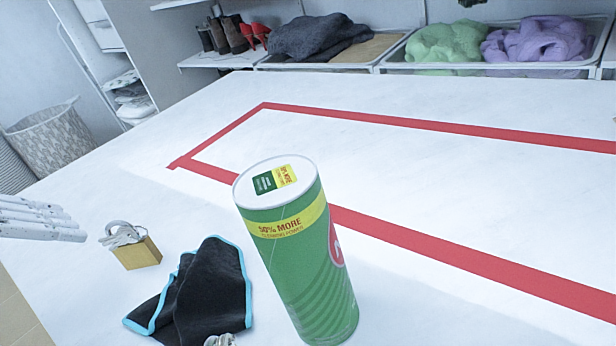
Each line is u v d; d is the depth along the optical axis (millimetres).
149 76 1972
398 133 624
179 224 569
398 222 454
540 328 311
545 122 545
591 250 358
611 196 404
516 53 1083
